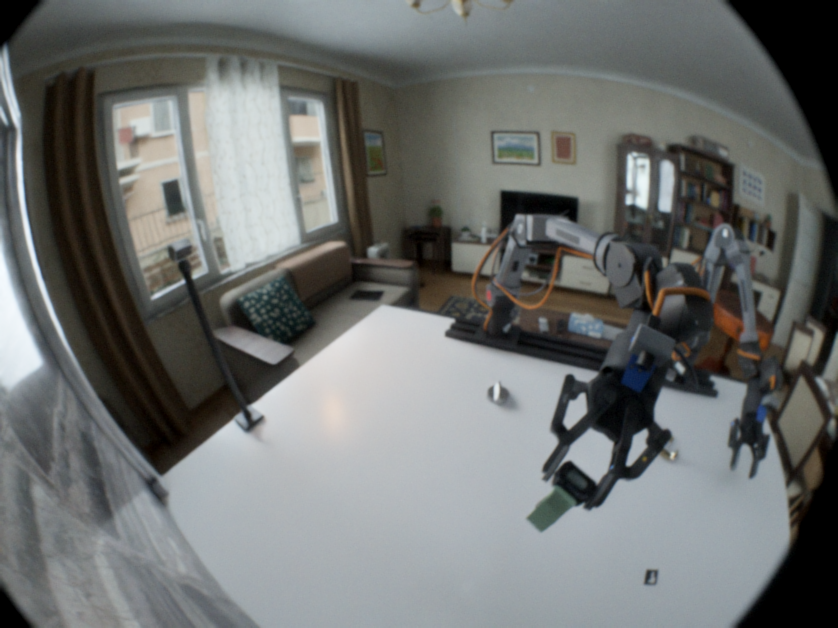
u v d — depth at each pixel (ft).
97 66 1.847
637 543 0.780
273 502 1.420
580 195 8.927
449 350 2.661
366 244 10.463
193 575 0.742
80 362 3.327
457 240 11.221
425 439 1.796
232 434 1.916
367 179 10.364
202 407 6.063
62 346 0.845
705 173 5.005
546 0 2.816
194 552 1.039
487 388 2.147
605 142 7.310
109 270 3.652
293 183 7.462
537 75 7.331
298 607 0.852
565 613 0.629
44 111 1.296
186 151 4.554
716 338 5.482
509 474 1.453
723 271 5.534
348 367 2.587
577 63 5.794
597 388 0.738
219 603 0.676
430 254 13.842
